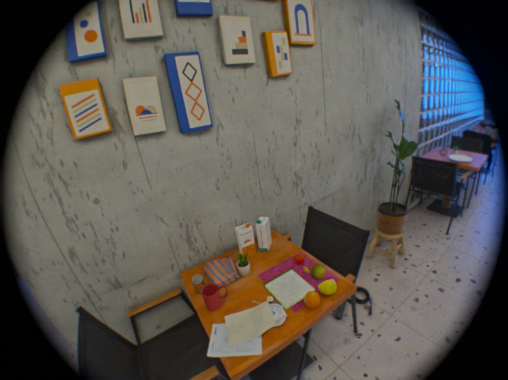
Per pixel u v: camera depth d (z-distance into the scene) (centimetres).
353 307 130.1
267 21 112.7
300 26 120.1
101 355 84.2
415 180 245.1
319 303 91.7
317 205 175.5
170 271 123.4
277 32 113.9
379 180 217.3
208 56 102.8
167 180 109.2
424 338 130.8
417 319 145.7
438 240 218.9
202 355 107.2
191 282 117.7
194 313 135.1
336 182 180.4
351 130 173.1
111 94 86.5
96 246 99.1
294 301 97.1
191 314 139.4
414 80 209.0
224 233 135.8
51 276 90.4
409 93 209.0
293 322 88.0
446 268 182.2
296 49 127.0
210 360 104.0
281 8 114.4
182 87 97.8
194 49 98.6
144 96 90.7
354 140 178.5
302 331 85.7
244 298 103.3
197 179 117.3
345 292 97.6
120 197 99.6
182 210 117.6
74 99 77.2
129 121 93.2
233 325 90.3
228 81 111.5
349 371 124.2
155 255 116.2
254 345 80.9
